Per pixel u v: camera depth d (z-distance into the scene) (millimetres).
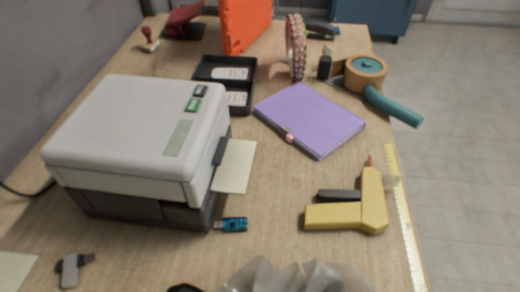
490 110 2126
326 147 594
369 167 554
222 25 747
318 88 755
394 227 500
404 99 2198
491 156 1834
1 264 450
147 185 398
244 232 490
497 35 2877
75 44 718
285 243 478
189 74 789
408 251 472
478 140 1924
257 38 923
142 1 979
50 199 527
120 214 477
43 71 633
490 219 1543
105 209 466
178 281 437
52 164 395
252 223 501
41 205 519
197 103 441
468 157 1826
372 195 512
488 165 1785
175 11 928
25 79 592
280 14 3130
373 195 512
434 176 1725
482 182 1700
